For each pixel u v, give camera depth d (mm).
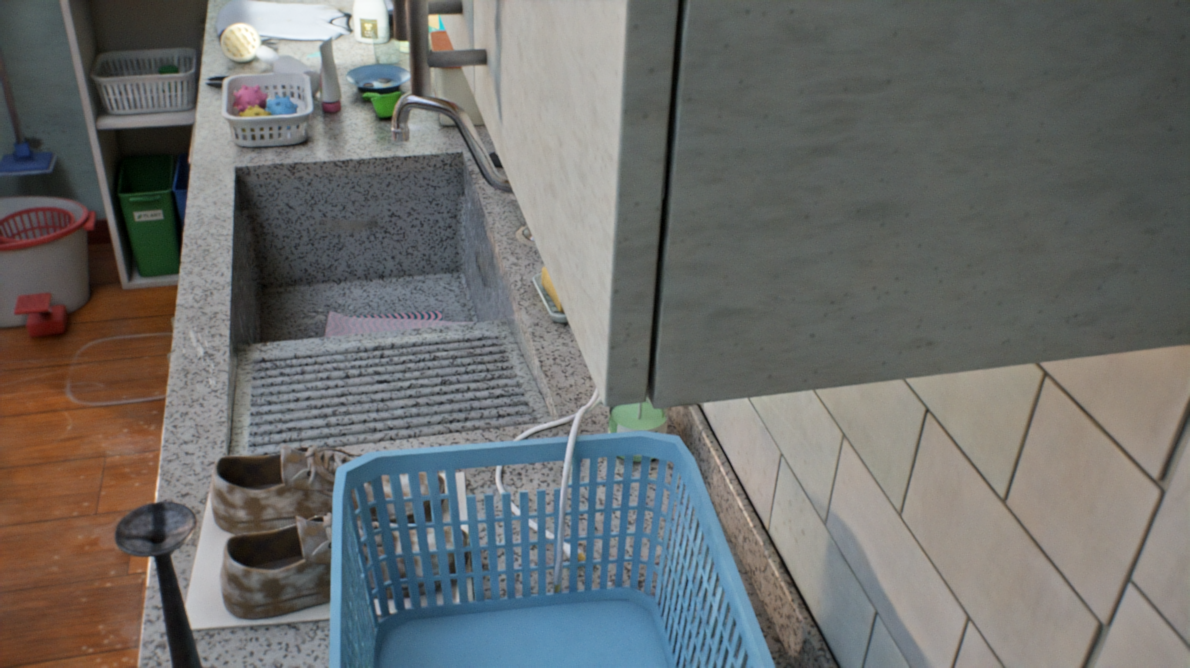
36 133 3241
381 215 1998
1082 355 500
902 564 844
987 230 448
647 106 385
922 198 432
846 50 390
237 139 1939
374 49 2383
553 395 1388
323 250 2004
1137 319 496
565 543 1160
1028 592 689
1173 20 416
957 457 753
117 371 2910
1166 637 575
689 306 433
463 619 1075
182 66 3181
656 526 1062
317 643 1049
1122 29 413
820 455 970
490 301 1811
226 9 2502
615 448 1024
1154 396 566
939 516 784
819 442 969
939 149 422
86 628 2202
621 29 373
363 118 2076
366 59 2332
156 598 1087
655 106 386
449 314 1977
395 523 1165
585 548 1168
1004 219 448
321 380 1489
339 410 1398
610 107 396
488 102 662
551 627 1071
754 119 396
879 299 454
